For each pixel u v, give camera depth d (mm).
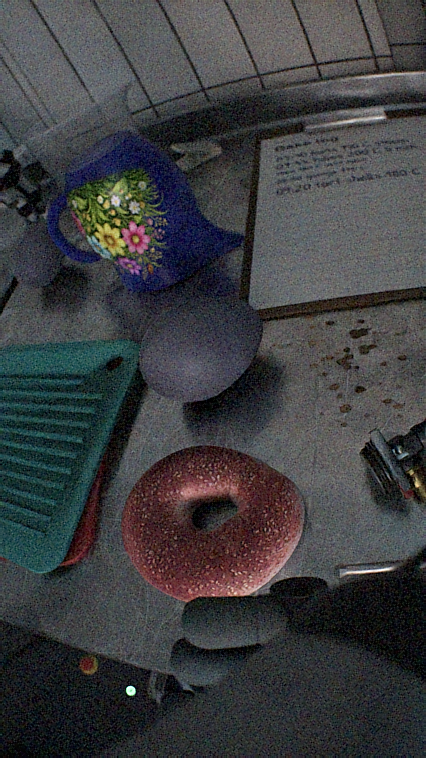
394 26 397
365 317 275
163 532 214
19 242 424
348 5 349
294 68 447
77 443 291
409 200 319
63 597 240
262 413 265
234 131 521
